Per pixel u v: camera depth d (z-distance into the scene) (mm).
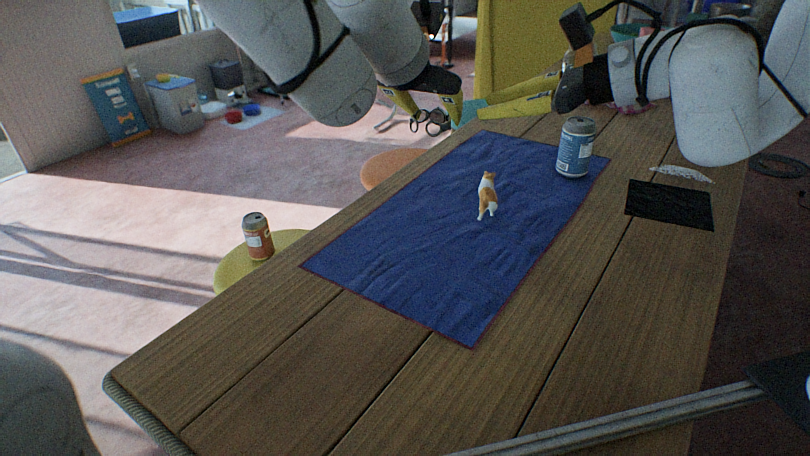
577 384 580
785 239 2288
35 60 3082
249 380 604
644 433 523
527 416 551
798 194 2603
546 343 636
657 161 1061
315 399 577
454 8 7161
